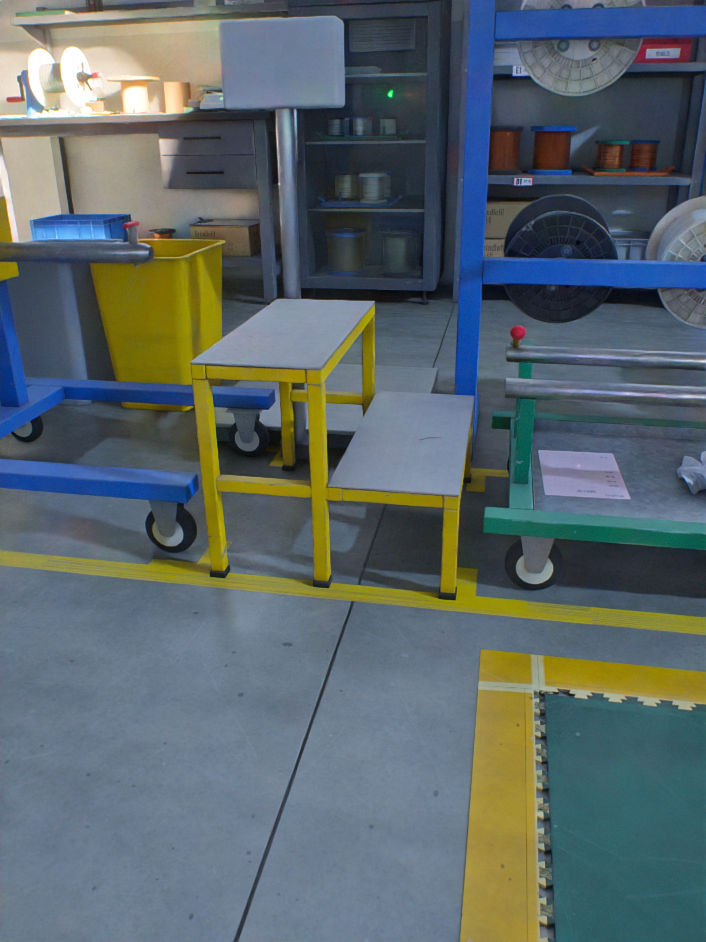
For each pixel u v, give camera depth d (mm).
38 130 3388
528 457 1324
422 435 1452
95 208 4115
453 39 3470
